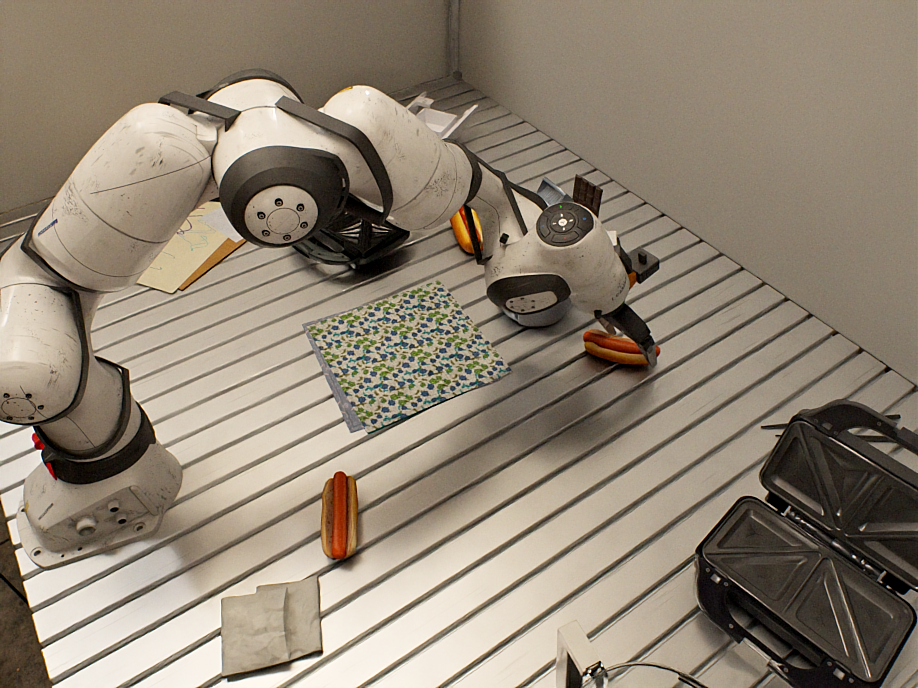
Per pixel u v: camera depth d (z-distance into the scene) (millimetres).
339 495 976
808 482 920
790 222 1250
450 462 1074
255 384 1164
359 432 1098
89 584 933
